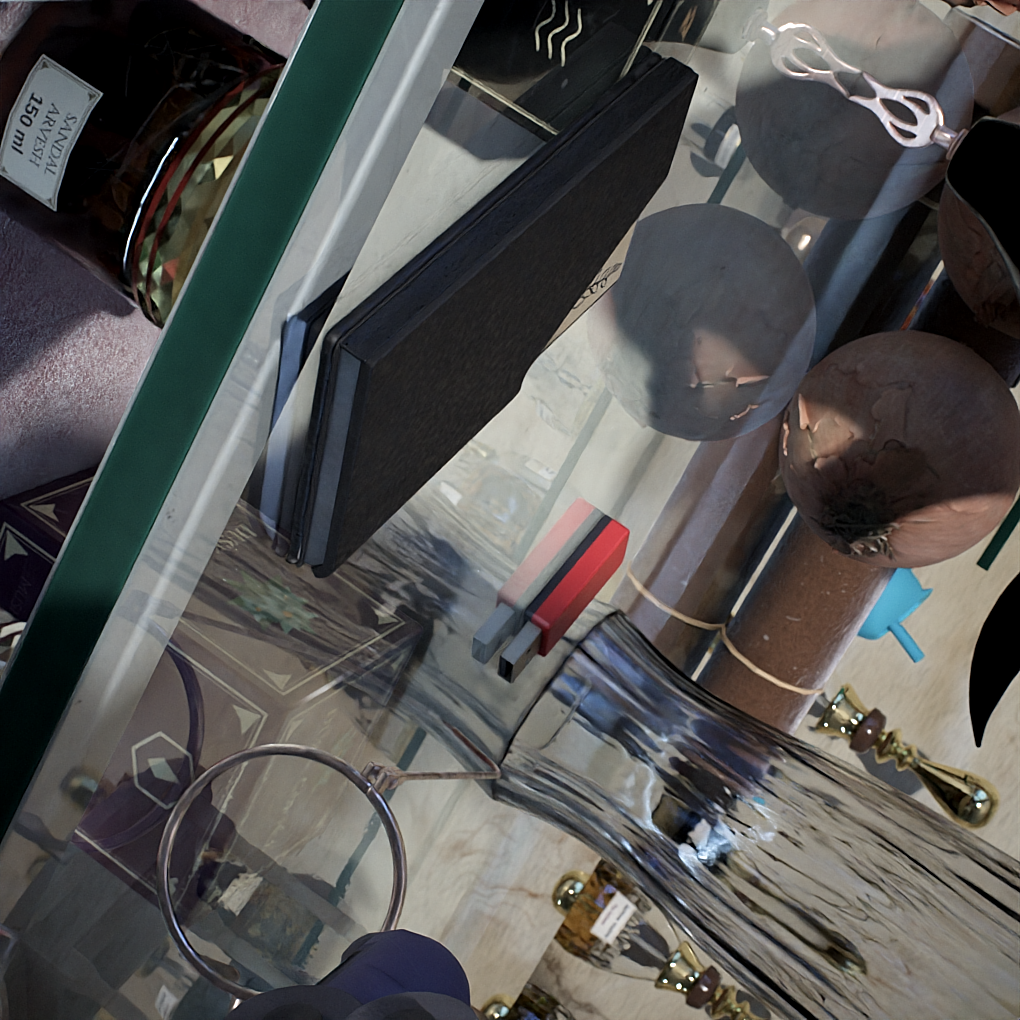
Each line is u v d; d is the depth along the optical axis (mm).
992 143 511
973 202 517
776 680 826
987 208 513
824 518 672
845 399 660
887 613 1602
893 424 650
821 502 669
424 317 339
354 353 332
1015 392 1729
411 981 181
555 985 1976
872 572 812
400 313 339
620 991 1952
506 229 354
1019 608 532
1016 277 510
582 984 1966
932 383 654
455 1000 163
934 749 1803
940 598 1780
